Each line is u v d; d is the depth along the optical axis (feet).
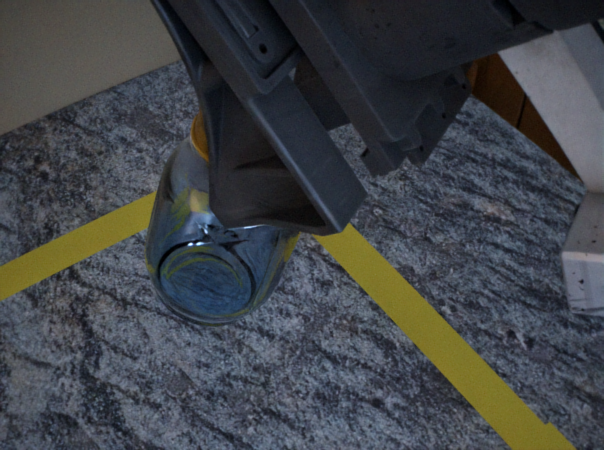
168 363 2.416
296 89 0.885
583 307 0.843
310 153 0.889
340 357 2.440
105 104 3.129
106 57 3.082
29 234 2.715
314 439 2.274
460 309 2.554
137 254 2.667
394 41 0.809
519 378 2.402
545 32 0.755
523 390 2.377
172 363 2.417
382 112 0.854
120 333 2.478
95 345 2.449
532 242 2.731
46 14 2.793
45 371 2.390
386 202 2.827
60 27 2.866
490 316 2.539
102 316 2.515
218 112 0.952
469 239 2.732
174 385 2.371
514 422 2.310
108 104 3.129
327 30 0.812
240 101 0.846
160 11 0.813
